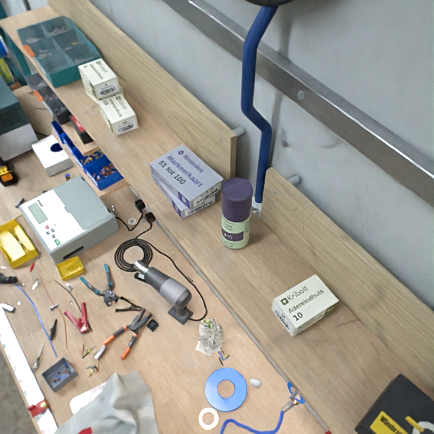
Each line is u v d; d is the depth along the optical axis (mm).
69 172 2060
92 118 1009
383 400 594
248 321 709
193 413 1374
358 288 668
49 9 1305
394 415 582
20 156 2123
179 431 1343
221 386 1423
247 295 737
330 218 732
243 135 837
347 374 658
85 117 1011
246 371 1452
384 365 666
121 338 1521
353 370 662
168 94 903
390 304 619
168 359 1476
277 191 726
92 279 1661
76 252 1697
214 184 809
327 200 713
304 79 587
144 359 1477
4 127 1965
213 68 803
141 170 911
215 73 806
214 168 899
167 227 823
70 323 1554
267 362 1470
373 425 575
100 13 1024
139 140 965
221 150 827
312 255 737
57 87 1077
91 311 1582
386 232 629
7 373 2326
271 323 707
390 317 635
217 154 851
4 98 1936
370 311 673
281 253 788
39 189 1996
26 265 1698
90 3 1052
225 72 775
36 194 1979
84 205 1730
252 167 873
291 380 655
